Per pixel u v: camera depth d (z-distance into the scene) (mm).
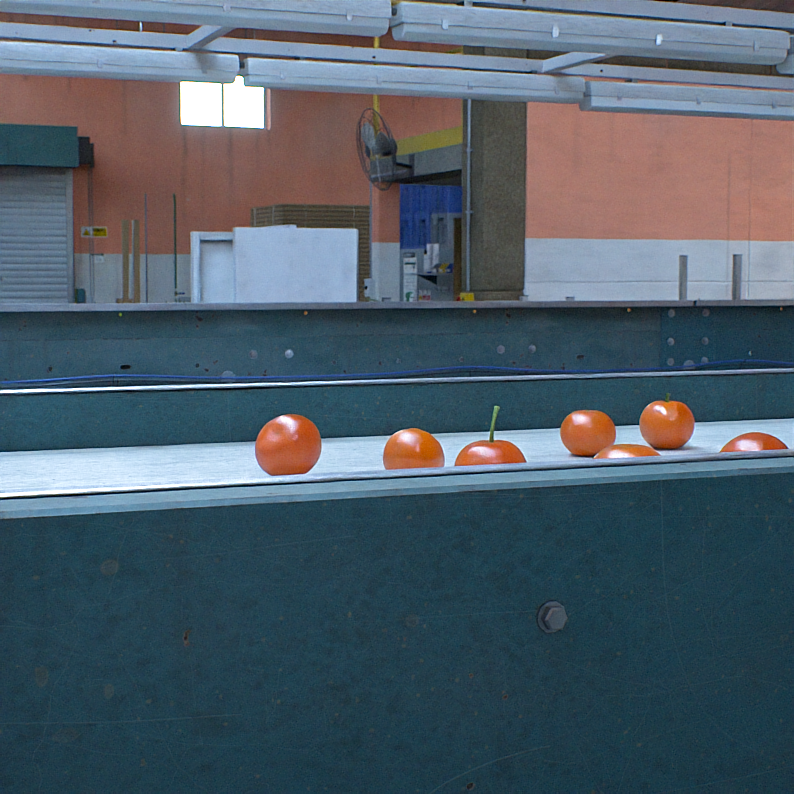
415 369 4053
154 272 17083
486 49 8107
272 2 3697
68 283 16611
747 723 842
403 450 1082
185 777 719
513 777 788
